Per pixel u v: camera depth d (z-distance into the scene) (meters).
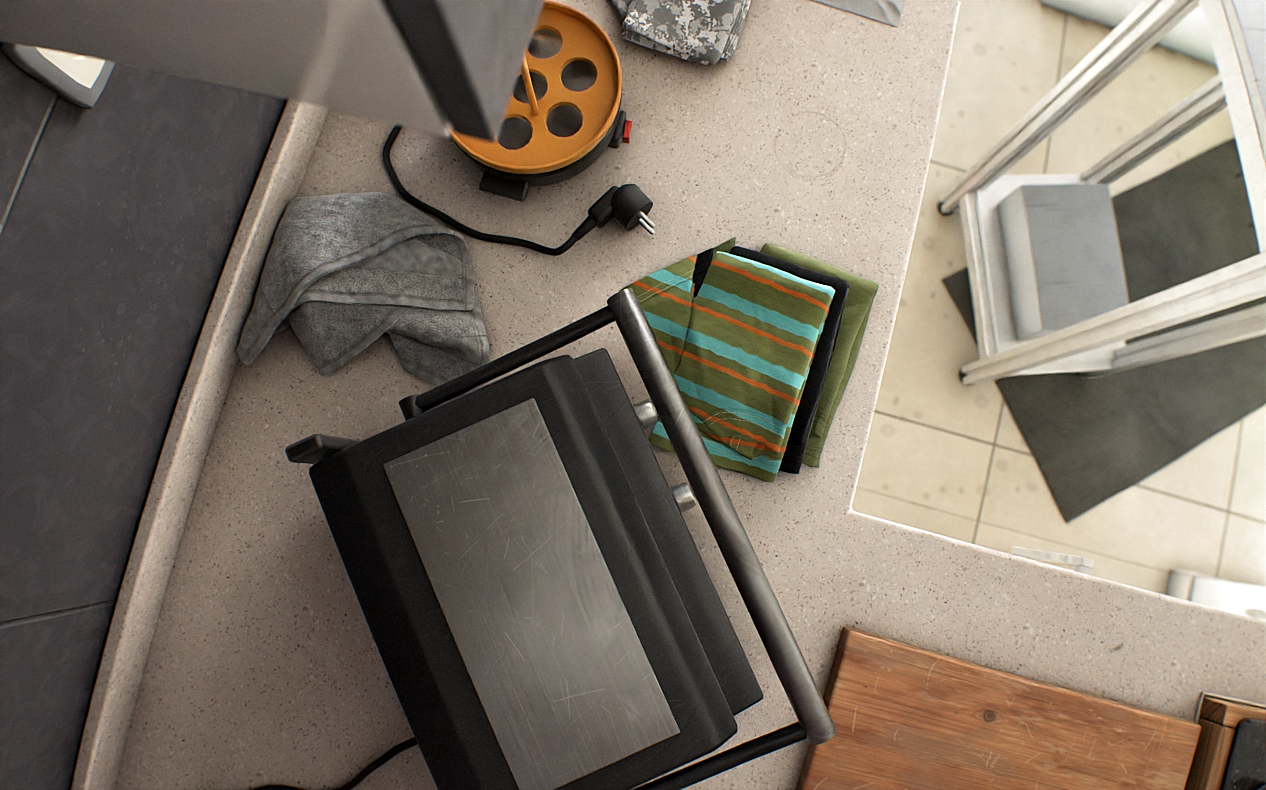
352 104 0.286
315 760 0.633
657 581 0.547
